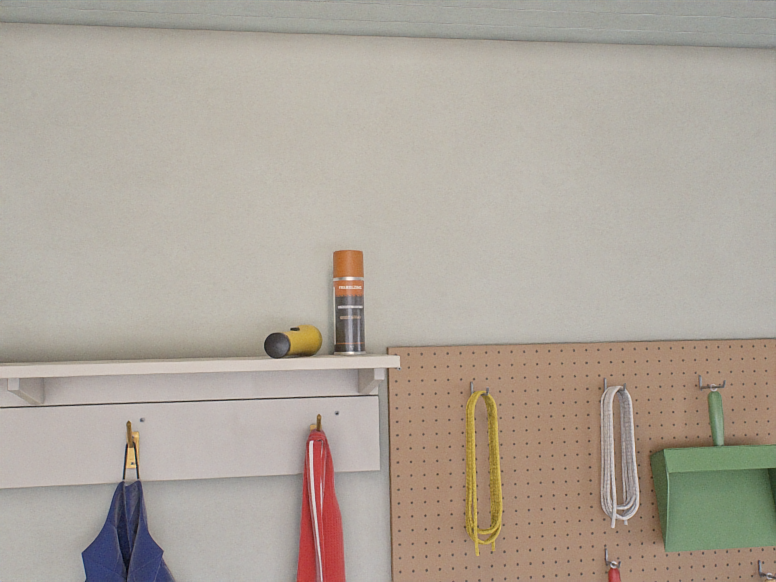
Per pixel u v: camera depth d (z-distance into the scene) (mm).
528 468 1796
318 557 1630
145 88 1736
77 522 1673
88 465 1663
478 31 1798
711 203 1915
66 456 1657
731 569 1854
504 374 1799
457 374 1783
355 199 1791
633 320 1873
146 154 1729
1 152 1687
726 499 1810
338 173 1788
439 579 1755
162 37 1746
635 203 1887
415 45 1828
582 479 1813
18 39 1703
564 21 1752
